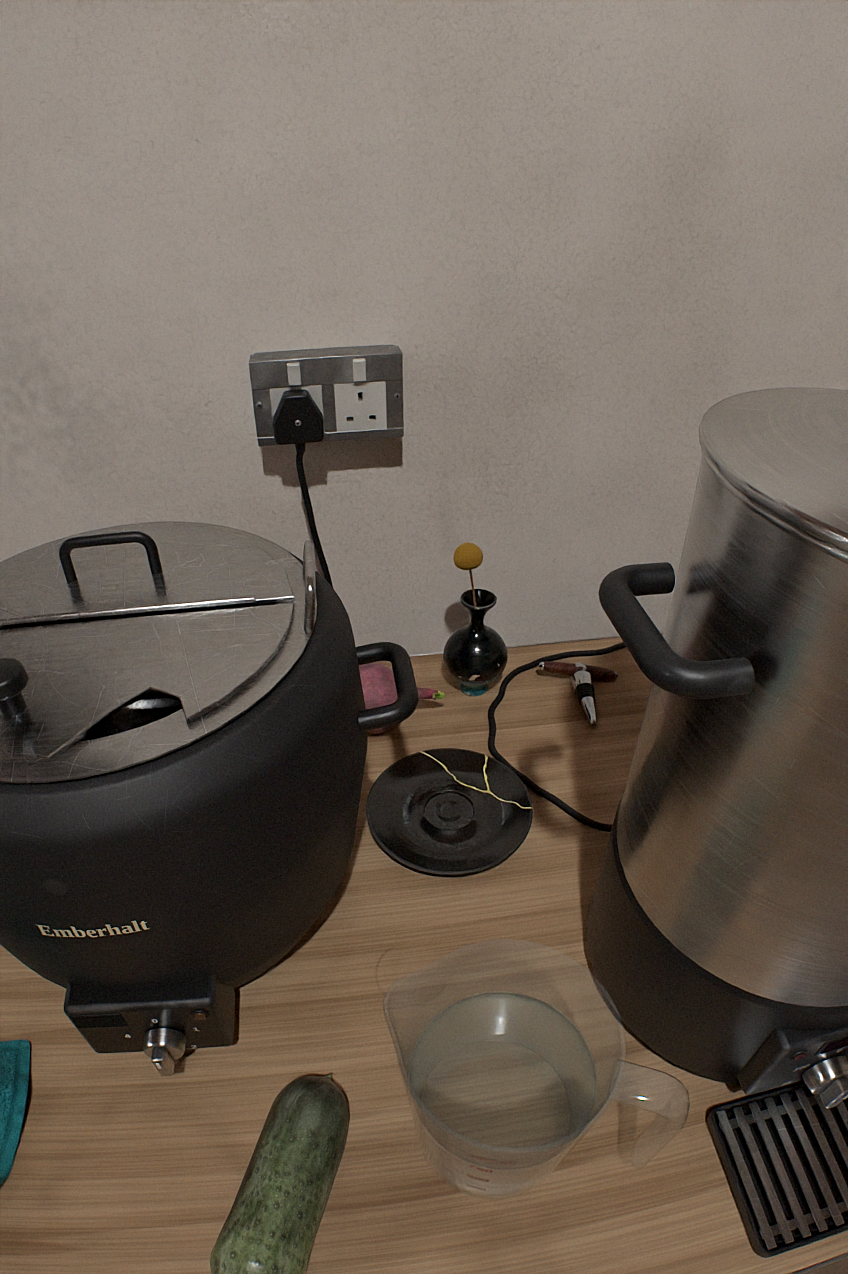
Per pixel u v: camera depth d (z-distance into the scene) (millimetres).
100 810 334
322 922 570
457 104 582
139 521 784
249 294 661
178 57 529
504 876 605
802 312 733
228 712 371
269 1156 382
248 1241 339
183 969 418
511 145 608
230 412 728
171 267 635
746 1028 391
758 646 290
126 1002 419
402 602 896
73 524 774
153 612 440
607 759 715
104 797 335
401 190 622
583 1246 372
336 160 599
